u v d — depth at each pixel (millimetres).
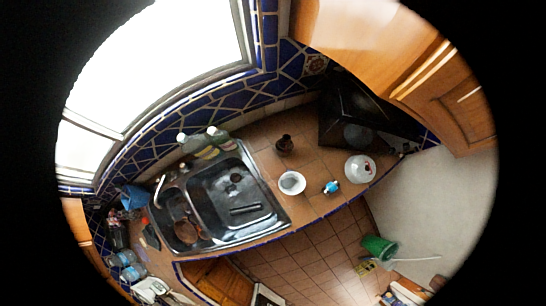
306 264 1210
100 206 263
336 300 921
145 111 261
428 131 354
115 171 265
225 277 812
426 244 394
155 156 420
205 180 698
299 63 325
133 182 441
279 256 1245
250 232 537
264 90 415
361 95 357
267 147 594
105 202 308
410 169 585
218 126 508
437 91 56
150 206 511
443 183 322
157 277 333
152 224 477
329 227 1340
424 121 129
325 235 1315
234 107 437
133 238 419
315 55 300
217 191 700
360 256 1209
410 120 348
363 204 1401
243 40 215
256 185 712
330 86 430
